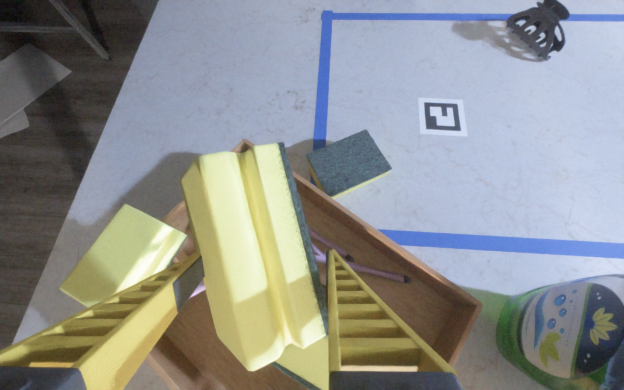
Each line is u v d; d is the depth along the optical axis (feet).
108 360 0.276
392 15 1.735
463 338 0.856
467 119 1.408
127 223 0.904
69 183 4.163
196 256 0.472
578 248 1.137
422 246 1.164
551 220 1.188
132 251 0.867
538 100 1.438
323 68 1.580
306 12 1.777
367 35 1.674
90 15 5.704
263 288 0.388
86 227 1.254
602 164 1.282
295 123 1.438
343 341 0.267
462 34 1.648
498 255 1.139
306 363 0.722
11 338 3.348
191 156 1.382
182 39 1.721
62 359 0.280
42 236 3.847
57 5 4.153
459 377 0.979
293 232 0.411
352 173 1.162
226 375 0.986
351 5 1.788
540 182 1.258
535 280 1.096
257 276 0.385
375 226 1.206
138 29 5.478
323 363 0.716
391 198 1.255
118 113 1.507
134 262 0.853
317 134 1.404
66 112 4.709
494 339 1.021
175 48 1.691
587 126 1.366
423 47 1.617
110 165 1.379
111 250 0.871
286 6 1.808
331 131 1.410
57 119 4.656
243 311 0.371
